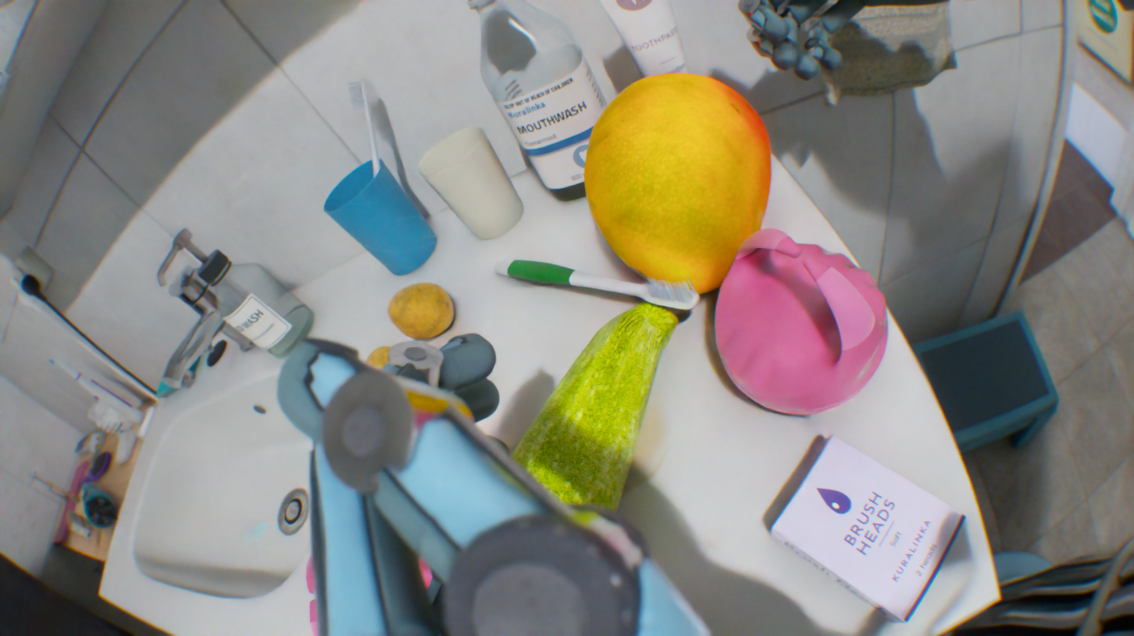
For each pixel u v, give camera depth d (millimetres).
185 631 299
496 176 373
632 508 209
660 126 212
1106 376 328
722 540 175
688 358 243
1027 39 215
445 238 455
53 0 184
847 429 169
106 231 505
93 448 928
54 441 990
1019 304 616
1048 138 301
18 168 375
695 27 340
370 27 350
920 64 240
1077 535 255
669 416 229
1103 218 420
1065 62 189
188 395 593
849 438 167
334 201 426
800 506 149
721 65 365
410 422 60
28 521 797
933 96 334
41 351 748
